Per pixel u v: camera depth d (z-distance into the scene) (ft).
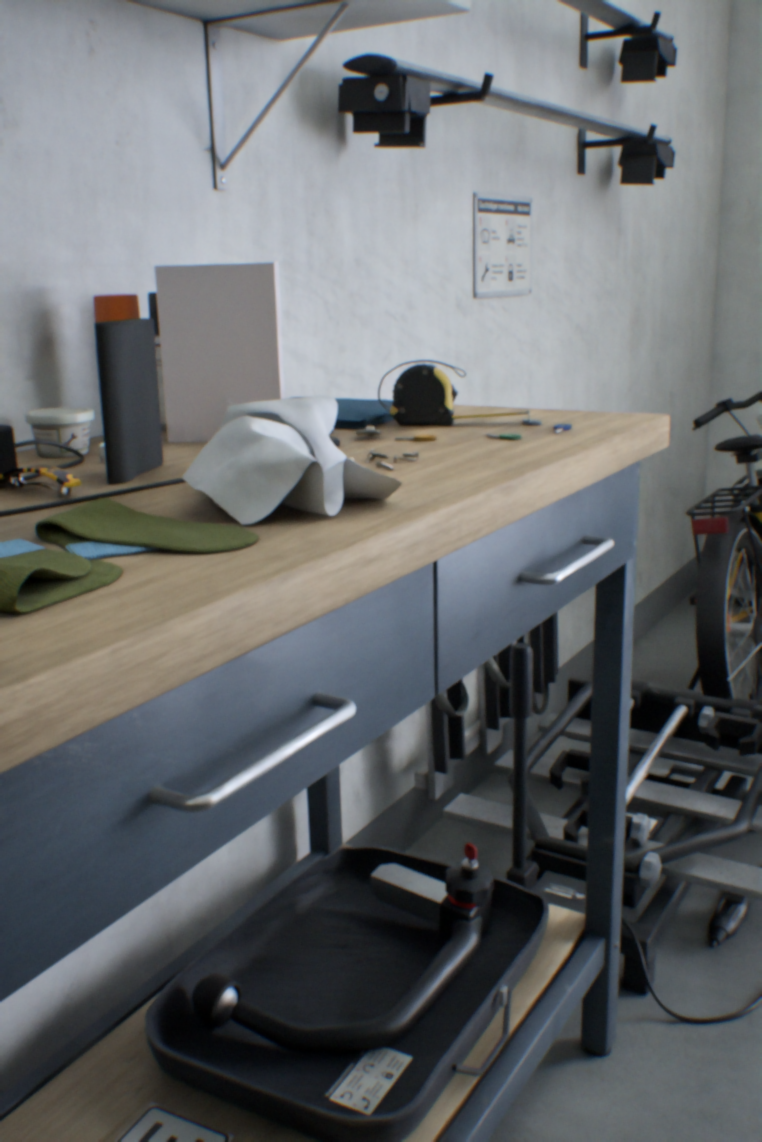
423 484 3.047
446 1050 4.111
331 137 5.224
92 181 3.988
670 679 9.504
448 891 4.671
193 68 4.363
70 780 1.816
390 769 6.515
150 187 4.242
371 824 6.397
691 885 6.360
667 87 9.303
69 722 1.731
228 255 4.689
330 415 2.964
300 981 4.534
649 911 5.567
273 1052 4.122
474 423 4.194
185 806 1.957
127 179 4.134
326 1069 4.027
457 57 6.164
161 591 2.087
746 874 5.555
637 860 5.543
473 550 3.034
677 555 11.324
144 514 2.651
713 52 10.317
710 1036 5.110
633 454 3.974
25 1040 4.222
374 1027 4.094
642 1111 4.666
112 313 3.789
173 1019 4.264
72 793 1.823
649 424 4.100
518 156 6.988
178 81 4.300
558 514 3.546
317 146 5.138
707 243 10.896
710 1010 5.289
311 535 2.496
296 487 2.692
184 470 3.353
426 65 5.888
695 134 10.134
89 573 2.187
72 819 1.831
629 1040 5.100
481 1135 3.805
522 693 5.231
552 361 7.868
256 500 2.625
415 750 6.764
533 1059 4.178
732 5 10.616
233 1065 4.058
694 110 10.023
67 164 3.878
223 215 4.629
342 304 5.480
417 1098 3.659
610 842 4.673
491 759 7.800
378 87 4.912
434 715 6.172
